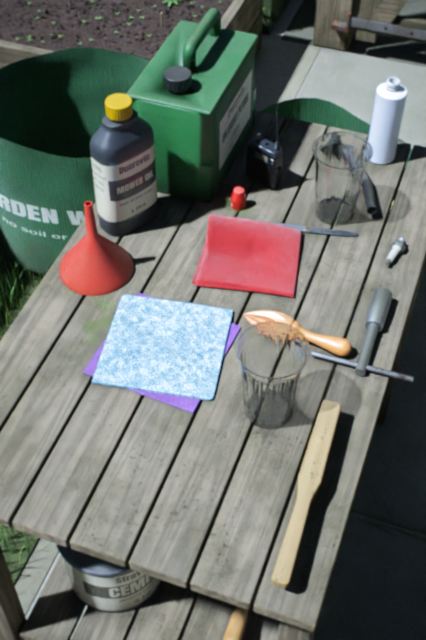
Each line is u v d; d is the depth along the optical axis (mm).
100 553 1127
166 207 1560
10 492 1183
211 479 1197
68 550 1528
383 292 1384
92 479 1196
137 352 1333
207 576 1105
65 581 1671
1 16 2958
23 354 1339
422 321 2407
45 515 1160
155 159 1531
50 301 1411
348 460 1217
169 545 1132
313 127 1714
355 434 1245
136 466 1210
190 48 1465
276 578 1061
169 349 1338
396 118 1564
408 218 1542
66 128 2648
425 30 3089
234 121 1566
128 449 1228
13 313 2418
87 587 1564
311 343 1355
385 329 1374
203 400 1285
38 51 2733
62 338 1360
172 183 1557
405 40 3335
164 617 1625
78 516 1161
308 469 1161
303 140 1687
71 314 1395
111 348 1338
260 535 1142
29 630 1609
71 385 1301
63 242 2348
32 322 1382
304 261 1472
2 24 2921
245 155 1657
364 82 3153
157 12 2970
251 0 3015
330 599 1886
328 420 1213
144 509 1166
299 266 1464
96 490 1185
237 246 1473
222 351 1335
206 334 1358
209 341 1348
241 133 1633
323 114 2295
